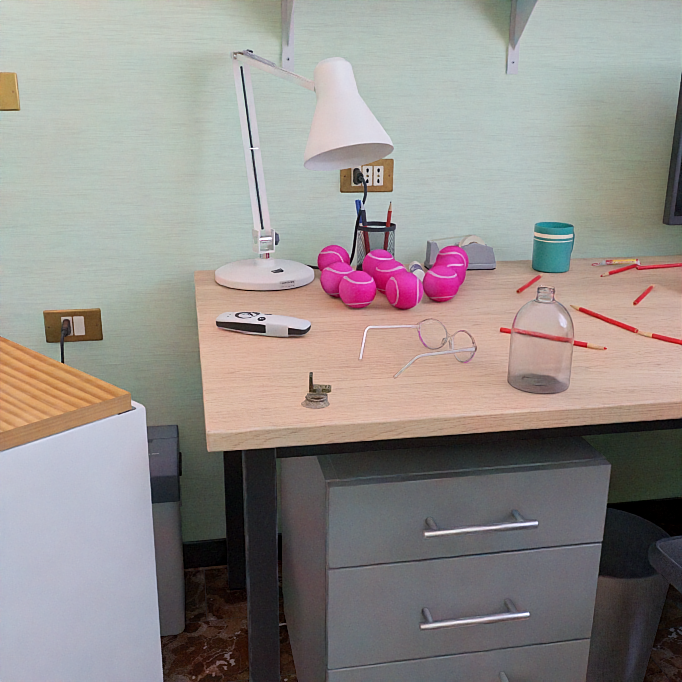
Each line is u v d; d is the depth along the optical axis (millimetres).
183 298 1788
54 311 1740
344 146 1242
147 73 1638
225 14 1632
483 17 1727
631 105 1846
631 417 1045
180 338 1813
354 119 1260
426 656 1230
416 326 1251
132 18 1603
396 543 1160
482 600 1218
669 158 1902
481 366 1167
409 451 1222
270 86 1689
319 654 1273
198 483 1926
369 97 1733
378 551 1158
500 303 1500
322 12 1665
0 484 841
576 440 1265
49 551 902
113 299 1760
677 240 1969
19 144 1633
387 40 1705
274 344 1255
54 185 1668
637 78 1830
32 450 860
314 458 1223
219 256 1775
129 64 1626
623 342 1281
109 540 960
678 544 1227
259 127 1709
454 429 1003
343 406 1019
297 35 1669
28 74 1598
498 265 1811
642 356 1216
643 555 1656
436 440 1065
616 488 2154
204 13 1624
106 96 1636
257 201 1755
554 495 1186
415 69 1733
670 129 1881
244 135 1611
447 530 1123
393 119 1756
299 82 1400
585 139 1850
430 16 1706
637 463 2142
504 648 1257
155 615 1039
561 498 1189
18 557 875
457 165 1813
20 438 847
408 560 1173
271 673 1115
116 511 959
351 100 1279
